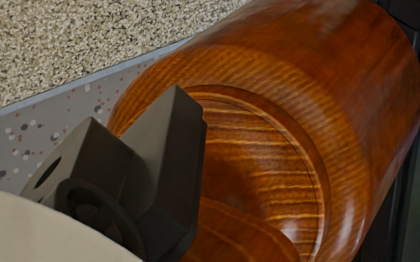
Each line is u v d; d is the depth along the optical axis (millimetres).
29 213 64
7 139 1334
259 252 144
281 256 143
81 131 132
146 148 129
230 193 175
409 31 1332
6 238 61
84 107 1383
